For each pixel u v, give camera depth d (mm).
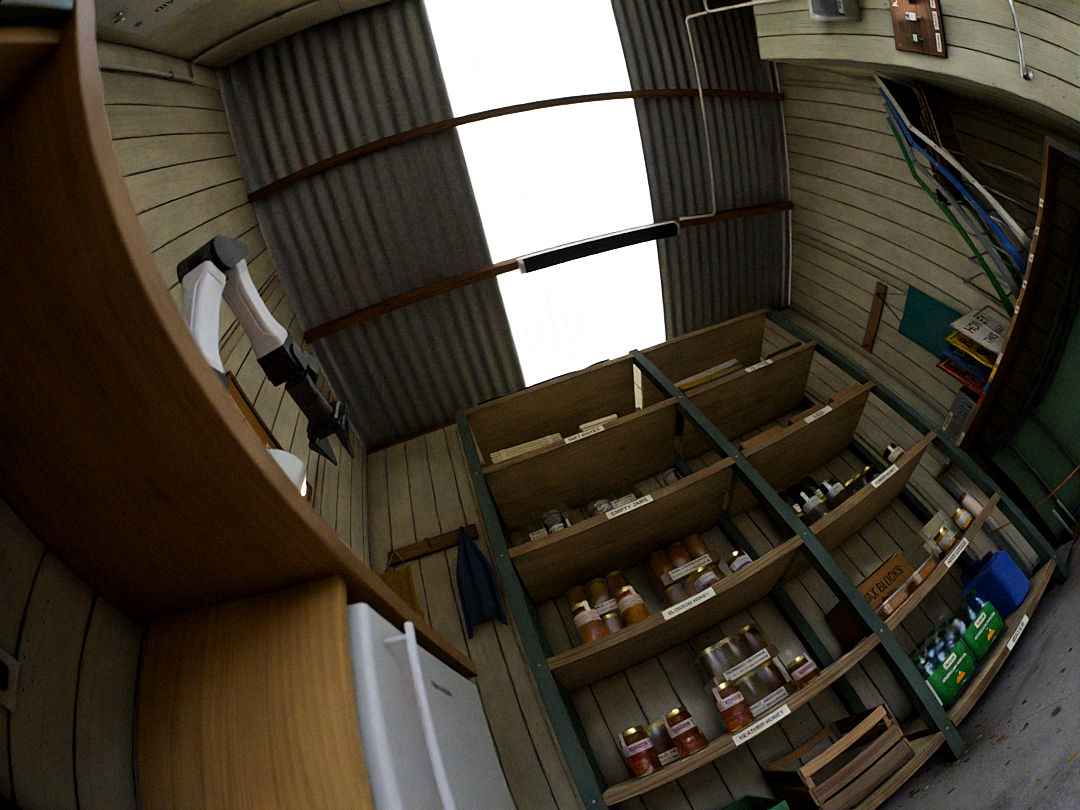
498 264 1965
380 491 2006
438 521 1805
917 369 1721
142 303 219
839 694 873
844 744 552
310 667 358
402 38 1316
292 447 1356
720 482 1330
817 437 1435
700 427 1435
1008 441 1010
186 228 892
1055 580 536
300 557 424
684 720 765
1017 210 766
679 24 1556
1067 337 620
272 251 1613
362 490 1962
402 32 1300
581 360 2432
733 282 2485
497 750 1010
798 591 1225
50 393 201
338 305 1861
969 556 990
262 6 719
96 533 295
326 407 789
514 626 1358
